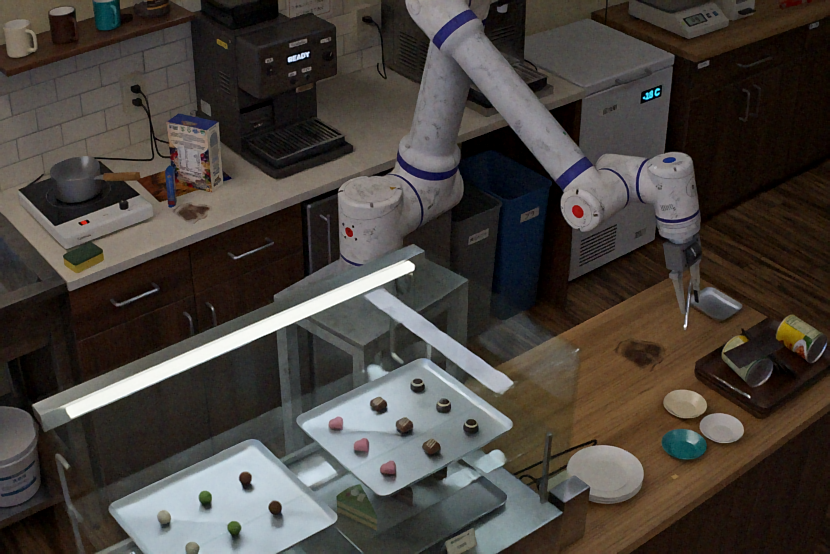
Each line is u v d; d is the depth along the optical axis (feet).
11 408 11.459
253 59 11.256
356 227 9.838
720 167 16.271
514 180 14.810
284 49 11.353
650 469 8.319
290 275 11.993
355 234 9.879
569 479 7.607
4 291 11.374
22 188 11.339
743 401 8.772
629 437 8.607
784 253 16.203
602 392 9.039
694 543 8.391
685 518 8.098
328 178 11.782
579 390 9.062
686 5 15.308
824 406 8.846
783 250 16.267
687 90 15.141
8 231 11.026
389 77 13.750
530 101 8.596
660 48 15.239
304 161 11.866
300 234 11.840
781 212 17.127
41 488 11.469
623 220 15.631
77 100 11.780
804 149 17.576
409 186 10.078
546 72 13.878
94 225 10.777
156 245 10.791
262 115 12.063
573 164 8.516
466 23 8.637
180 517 6.530
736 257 16.118
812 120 17.377
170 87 12.416
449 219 13.033
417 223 10.162
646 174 8.598
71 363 11.075
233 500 6.649
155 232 10.977
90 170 11.383
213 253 11.261
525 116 8.578
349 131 12.618
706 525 8.382
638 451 8.479
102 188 11.308
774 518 9.192
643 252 16.225
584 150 14.502
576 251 15.275
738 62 15.492
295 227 11.760
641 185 8.625
